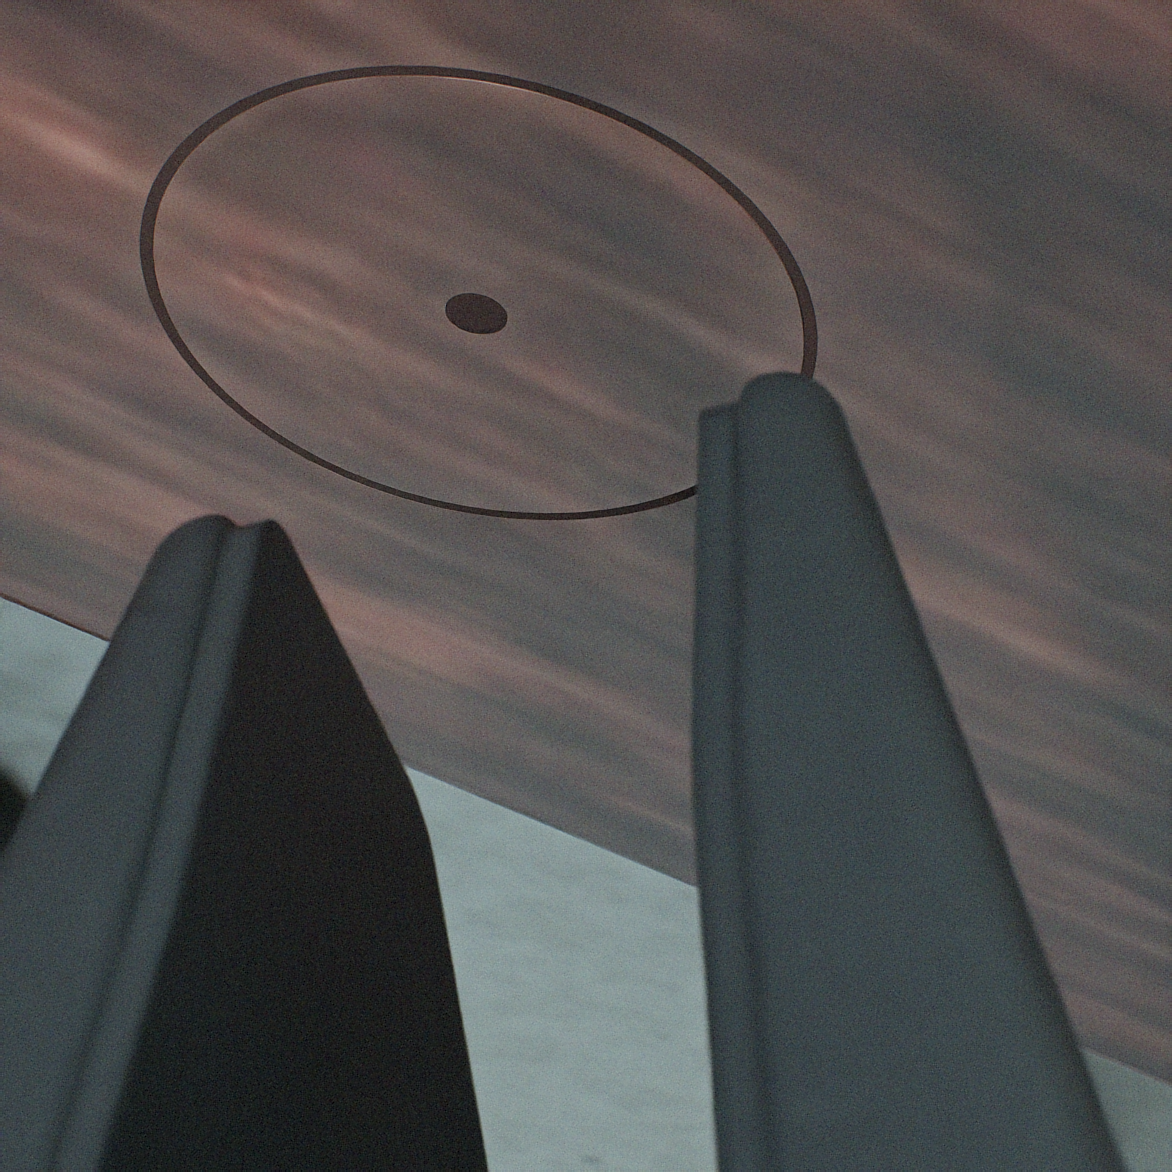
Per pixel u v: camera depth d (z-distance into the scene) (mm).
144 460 141
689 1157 306
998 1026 51
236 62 118
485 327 129
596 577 143
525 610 146
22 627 242
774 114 115
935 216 118
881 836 56
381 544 144
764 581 63
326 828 72
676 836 162
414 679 153
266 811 68
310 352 132
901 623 61
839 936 54
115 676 68
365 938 73
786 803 57
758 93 114
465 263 126
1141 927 162
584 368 130
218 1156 62
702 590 64
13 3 117
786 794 57
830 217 120
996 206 117
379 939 74
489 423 134
